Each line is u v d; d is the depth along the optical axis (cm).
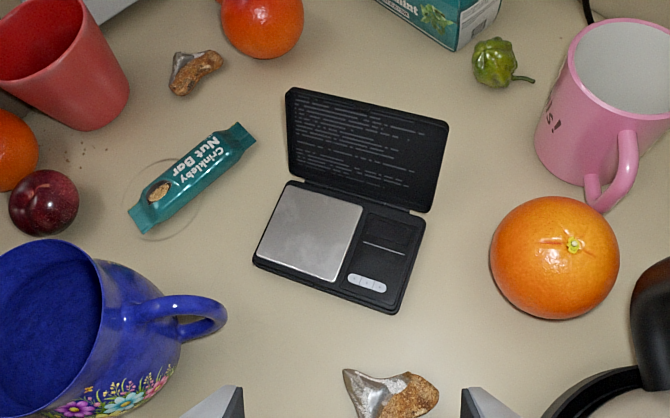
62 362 29.5
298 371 30.4
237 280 33.8
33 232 35.2
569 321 28.9
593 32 27.4
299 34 39.8
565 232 23.9
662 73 27.7
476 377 28.5
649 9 34.7
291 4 37.1
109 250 36.7
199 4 47.9
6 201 40.7
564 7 40.1
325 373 30.1
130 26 48.3
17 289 25.3
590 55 29.6
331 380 29.8
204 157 36.5
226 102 41.3
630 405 21.3
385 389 28.1
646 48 27.7
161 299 23.3
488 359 28.8
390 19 42.5
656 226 30.5
